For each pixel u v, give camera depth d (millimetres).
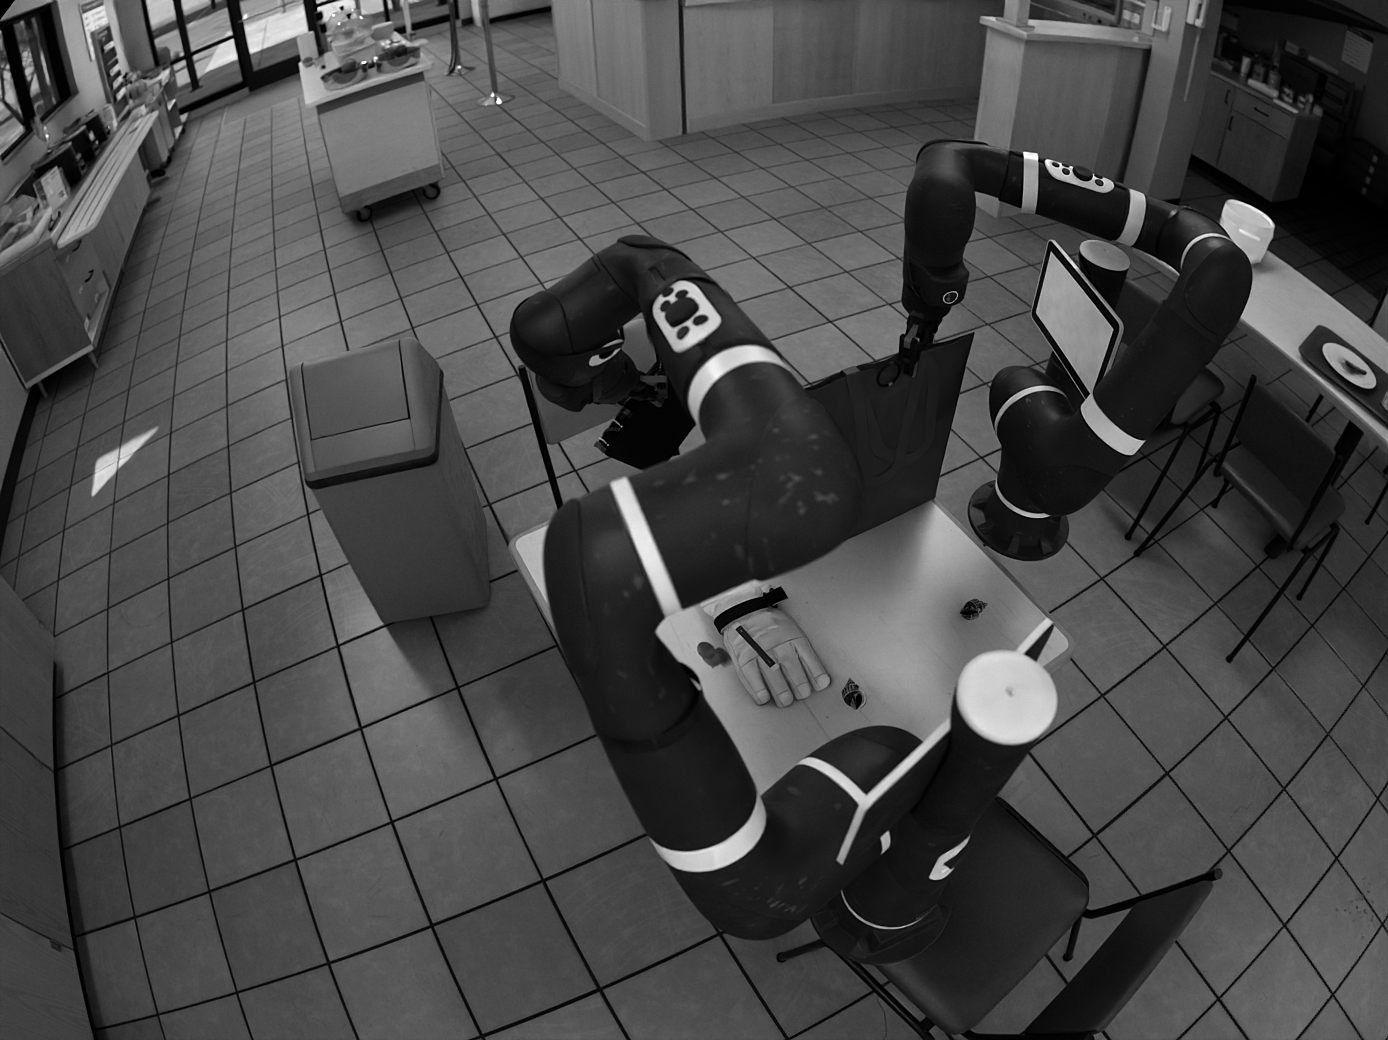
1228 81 4166
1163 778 1881
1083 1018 870
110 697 2024
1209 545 2420
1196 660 2122
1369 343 2052
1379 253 4406
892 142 4660
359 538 1956
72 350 3104
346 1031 1454
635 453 1216
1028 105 3456
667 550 525
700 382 637
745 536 531
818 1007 1553
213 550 2446
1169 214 943
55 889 1416
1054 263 1159
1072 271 1106
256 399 3005
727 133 4715
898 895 856
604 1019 1535
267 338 3320
